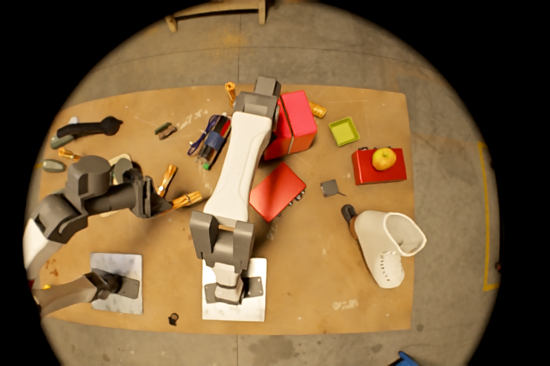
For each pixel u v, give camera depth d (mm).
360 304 718
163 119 716
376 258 574
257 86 387
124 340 1522
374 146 715
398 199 716
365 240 587
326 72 1510
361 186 716
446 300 1517
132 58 1512
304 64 1510
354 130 698
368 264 643
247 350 1521
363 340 1519
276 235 717
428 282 1517
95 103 715
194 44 1511
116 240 718
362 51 1509
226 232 357
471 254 1515
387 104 714
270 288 718
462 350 1519
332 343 1520
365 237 578
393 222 538
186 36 1510
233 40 1509
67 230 325
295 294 718
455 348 1519
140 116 716
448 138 1511
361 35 1508
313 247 717
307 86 714
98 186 346
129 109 715
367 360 1520
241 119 327
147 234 717
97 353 1523
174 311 719
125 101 715
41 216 301
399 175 670
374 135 715
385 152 611
